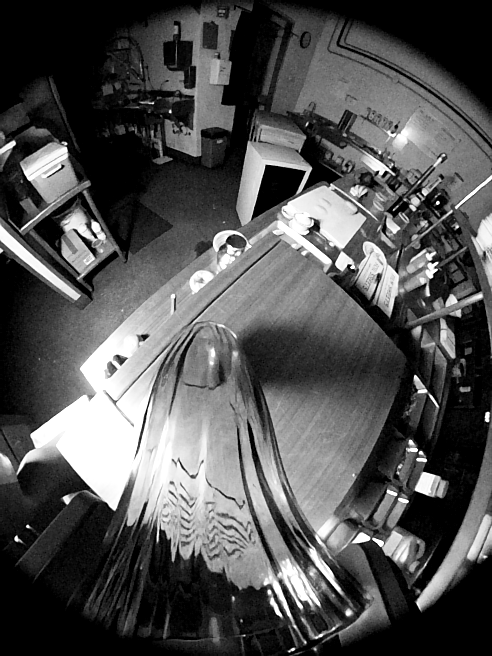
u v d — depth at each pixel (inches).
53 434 16.66
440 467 39.65
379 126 64.26
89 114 60.03
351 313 11.46
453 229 71.20
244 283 10.60
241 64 39.01
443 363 30.04
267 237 12.13
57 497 9.38
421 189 41.01
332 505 7.41
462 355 79.08
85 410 6.94
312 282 11.58
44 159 15.88
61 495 10.07
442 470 38.00
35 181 17.39
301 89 72.60
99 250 49.40
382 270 27.80
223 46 28.00
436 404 25.35
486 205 48.77
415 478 16.04
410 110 44.56
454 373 63.47
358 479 18.39
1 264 47.29
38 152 16.57
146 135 67.03
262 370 9.25
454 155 45.98
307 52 41.54
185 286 23.09
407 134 58.71
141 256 62.05
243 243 15.09
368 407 9.63
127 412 7.43
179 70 34.01
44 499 7.76
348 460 8.42
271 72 68.21
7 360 38.85
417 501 37.67
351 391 9.75
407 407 25.22
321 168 116.77
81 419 6.75
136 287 58.09
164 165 83.96
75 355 47.14
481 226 14.36
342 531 14.26
